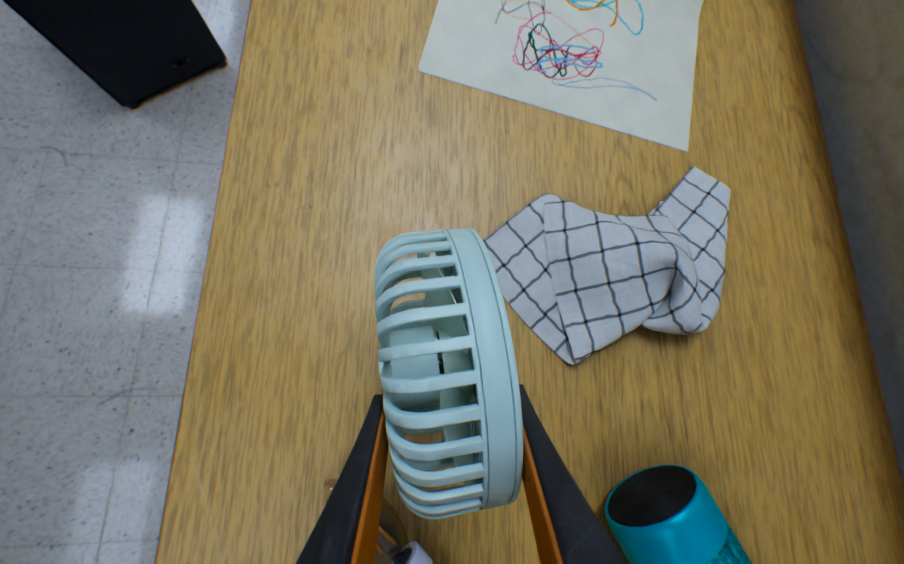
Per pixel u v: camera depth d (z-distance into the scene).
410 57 0.361
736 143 0.397
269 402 0.278
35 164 0.983
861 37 0.406
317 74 0.343
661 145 0.382
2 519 0.815
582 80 0.385
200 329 0.282
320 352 0.291
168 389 0.915
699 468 0.315
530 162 0.355
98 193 0.990
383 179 0.330
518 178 0.350
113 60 0.923
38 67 1.039
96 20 0.839
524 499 0.289
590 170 0.363
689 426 0.321
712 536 0.234
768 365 0.345
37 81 1.030
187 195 1.022
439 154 0.343
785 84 0.426
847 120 0.416
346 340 0.296
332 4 0.361
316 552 0.078
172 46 0.982
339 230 0.314
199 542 0.253
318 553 0.078
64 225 0.961
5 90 1.013
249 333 0.287
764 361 0.345
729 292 0.356
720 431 0.324
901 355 0.362
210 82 1.103
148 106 1.060
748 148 0.398
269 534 0.260
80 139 1.013
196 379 0.275
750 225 0.376
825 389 0.348
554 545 0.079
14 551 0.806
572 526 0.081
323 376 0.288
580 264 0.320
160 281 0.965
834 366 0.355
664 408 0.322
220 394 0.275
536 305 0.324
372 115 0.342
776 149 0.403
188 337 0.946
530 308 0.322
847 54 0.419
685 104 0.397
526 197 0.347
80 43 0.854
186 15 0.944
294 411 0.279
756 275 0.364
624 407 0.317
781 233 0.380
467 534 0.278
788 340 0.354
